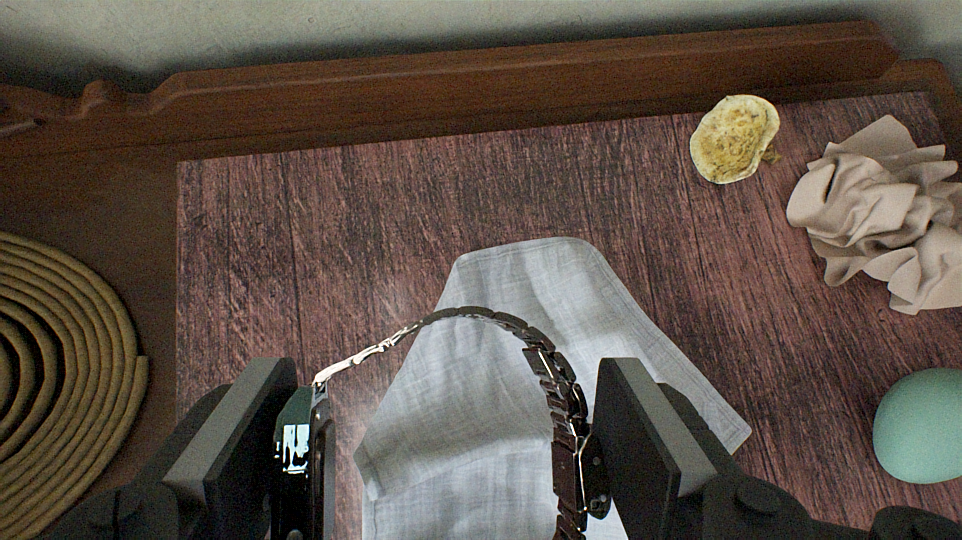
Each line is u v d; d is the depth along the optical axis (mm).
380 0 358
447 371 348
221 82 351
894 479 360
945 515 356
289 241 374
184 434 86
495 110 421
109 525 60
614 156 416
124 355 339
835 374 379
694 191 413
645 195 408
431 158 402
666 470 76
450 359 349
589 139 419
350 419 342
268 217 378
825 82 460
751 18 434
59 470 316
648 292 385
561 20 402
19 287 344
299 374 348
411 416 342
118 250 369
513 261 382
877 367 383
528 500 335
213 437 79
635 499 88
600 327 343
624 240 396
